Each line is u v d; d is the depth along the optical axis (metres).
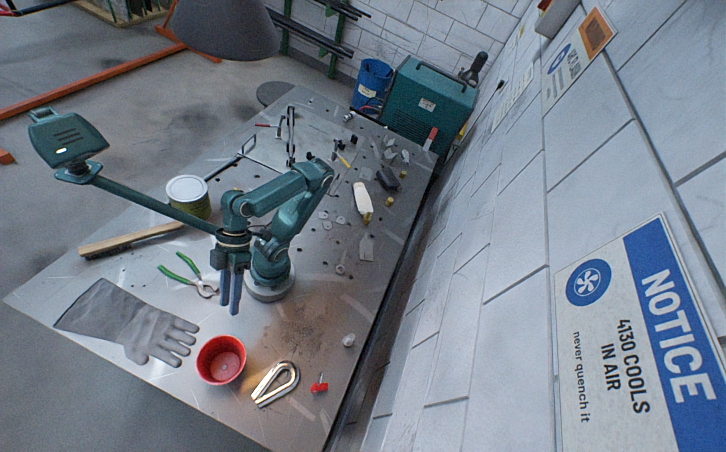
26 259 1.517
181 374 0.722
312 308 0.906
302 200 0.692
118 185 0.647
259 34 0.744
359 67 3.231
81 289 0.767
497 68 2.325
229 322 0.819
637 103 0.502
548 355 0.416
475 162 1.433
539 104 0.970
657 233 0.346
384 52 3.029
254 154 1.201
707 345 0.251
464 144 2.015
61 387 1.277
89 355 1.365
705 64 0.406
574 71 0.820
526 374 0.436
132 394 1.328
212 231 0.767
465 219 1.133
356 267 1.034
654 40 0.545
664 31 0.530
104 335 0.716
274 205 0.578
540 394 0.394
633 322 0.321
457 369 0.630
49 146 0.480
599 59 0.719
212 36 0.698
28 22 2.538
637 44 0.592
